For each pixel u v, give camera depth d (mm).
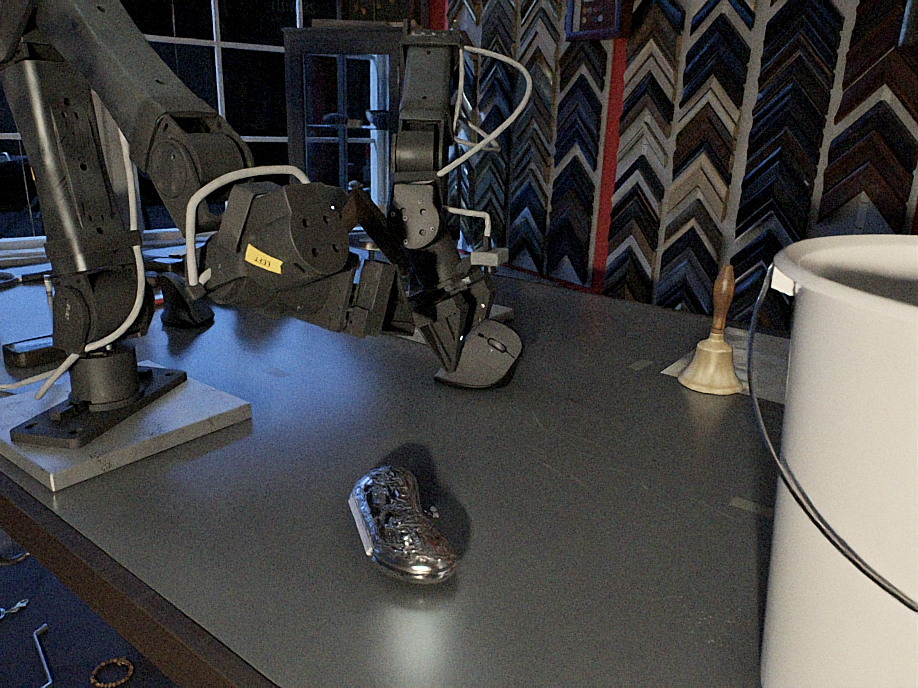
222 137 565
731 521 599
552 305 1271
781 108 2017
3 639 1240
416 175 787
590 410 817
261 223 520
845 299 287
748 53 2089
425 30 971
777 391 896
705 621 477
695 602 496
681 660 442
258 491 618
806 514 322
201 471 648
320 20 2783
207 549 534
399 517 537
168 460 666
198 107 572
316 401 814
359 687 412
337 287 617
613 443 736
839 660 333
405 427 755
